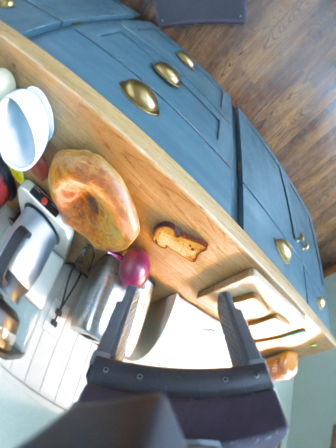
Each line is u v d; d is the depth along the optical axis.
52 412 0.400
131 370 0.092
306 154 1.018
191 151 0.408
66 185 0.294
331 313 1.285
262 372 0.090
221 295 0.195
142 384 0.084
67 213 0.365
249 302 0.403
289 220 0.725
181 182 0.303
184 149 0.394
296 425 0.941
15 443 0.242
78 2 0.446
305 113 0.873
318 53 0.637
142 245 0.429
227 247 0.355
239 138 0.686
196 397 0.079
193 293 0.507
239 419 0.064
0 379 0.332
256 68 0.835
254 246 0.371
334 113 0.785
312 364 1.191
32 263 0.366
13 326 0.291
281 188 0.829
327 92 0.738
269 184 0.712
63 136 0.296
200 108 0.572
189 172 0.371
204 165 0.418
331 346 0.600
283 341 0.615
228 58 0.851
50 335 0.523
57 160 0.279
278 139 1.037
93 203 0.364
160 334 0.481
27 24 0.250
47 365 0.468
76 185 0.292
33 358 0.446
